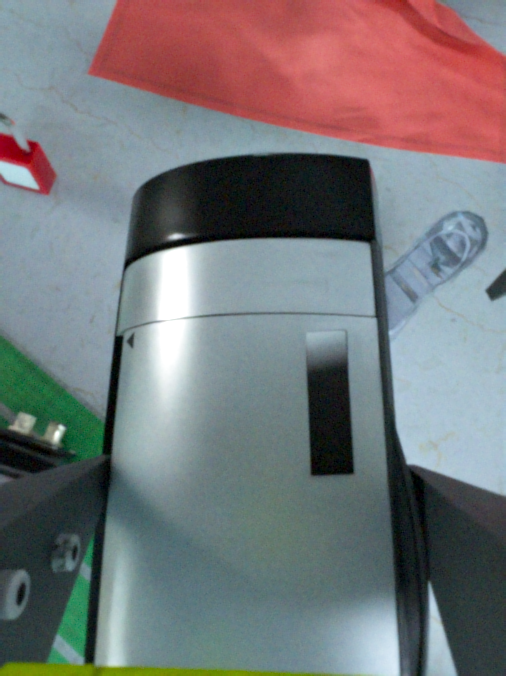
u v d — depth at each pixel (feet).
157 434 0.378
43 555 0.291
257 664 0.325
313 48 1.565
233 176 0.410
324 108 1.573
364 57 1.596
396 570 0.343
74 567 0.340
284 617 0.331
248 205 0.401
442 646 1.227
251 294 0.386
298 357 0.371
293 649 0.326
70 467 0.371
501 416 1.370
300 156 0.409
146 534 0.363
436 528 0.333
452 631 0.303
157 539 0.358
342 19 1.583
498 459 1.342
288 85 1.583
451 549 0.307
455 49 1.646
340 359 0.374
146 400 0.390
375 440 0.363
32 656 0.282
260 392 0.366
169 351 0.390
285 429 0.359
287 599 0.333
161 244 0.420
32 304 1.381
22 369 1.331
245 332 0.378
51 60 1.570
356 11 1.597
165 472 0.368
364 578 0.339
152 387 0.390
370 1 1.623
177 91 1.562
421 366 1.393
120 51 1.586
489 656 0.255
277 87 1.583
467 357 1.405
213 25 1.624
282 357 0.372
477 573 0.270
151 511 0.365
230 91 1.571
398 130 1.567
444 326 1.424
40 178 1.389
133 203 0.465
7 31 1.587
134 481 0.378
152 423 0.382
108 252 1.428
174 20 1.624
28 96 1.535
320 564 0.339
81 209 1.455
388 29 1.617
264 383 0.368
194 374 0.379
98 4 1.628
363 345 0.379
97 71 1.564
